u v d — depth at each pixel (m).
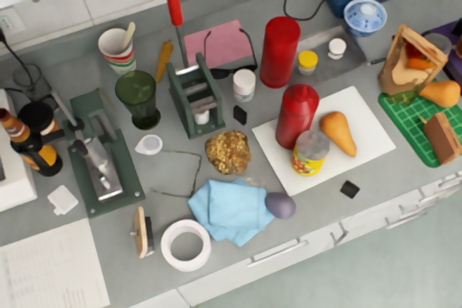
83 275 1.050
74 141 0.877
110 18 1.230
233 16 1.334
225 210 1.087
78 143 0.874
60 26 1.187
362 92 1.232
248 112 1.211
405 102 1.202
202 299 1.715
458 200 2.050
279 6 1.347
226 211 1.087
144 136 1.186
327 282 1.916
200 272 1.051
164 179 1.140
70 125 0.940
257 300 1.890
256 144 1.175
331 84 1.243
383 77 1.206
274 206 1.057
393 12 1.336
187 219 1.100
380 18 1.239
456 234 1.991
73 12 1.163
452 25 1.289
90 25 1.224
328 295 1.896
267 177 1.140
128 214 1.106
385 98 1.222
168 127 1.196
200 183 1.135
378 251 1.964
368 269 1.935
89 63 1.275
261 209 1.099
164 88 1.242
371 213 1.455
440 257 1.953
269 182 1.135
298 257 1.722
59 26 1.185
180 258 1.064
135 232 1.028
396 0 1.353
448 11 1.336
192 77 1.141
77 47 1.248
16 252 1.071
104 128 1.088
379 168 1.147
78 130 0.937
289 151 1.155
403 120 1.196
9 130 0.936
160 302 1.389
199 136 1.181
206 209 1.088
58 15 1.153
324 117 1.134
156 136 1.182
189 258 1.064
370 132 1.174
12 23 1.108
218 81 1.249
